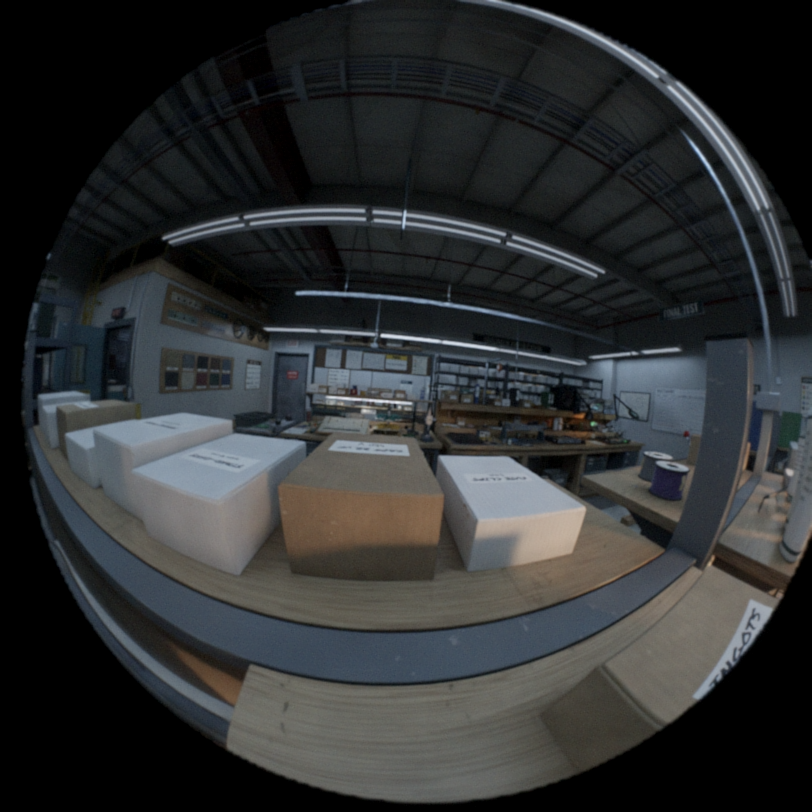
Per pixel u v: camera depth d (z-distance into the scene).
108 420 0.192
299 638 0.092
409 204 2.067
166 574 0.087
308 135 1.172
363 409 3.186
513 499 0.221
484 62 0.500
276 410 5.242
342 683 0.070
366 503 0.157
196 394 2.601
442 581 0.170
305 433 2.382
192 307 2.238
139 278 1.334
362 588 0.152
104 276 1.327
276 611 0.107
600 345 5.169
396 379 5.488
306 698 0.051
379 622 0.121
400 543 0.164
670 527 0.221
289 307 4.975
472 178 1.748
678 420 3.072
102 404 0.192
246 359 3.941
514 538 0.186
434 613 0.134
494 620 0.128
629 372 4.405
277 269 3.986
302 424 2.815
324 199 1.922
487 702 0.060
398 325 5.407
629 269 2.566
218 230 1.424
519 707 0.053
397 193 2.036
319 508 0.151
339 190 1.936
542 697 0.056
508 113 0.958
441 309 5.529
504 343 5.818
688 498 0.169
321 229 2.711
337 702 0.054
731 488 0.113
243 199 1.345
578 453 2.893
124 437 0.125
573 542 0.199
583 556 0.191
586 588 0.145
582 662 0.074
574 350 6.174
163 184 0.891
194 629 0.060
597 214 1.865
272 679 0.055
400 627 0.119
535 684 0.067
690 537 0.149
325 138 1.253
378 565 0.162
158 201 1.127
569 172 1.424
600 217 1.894
